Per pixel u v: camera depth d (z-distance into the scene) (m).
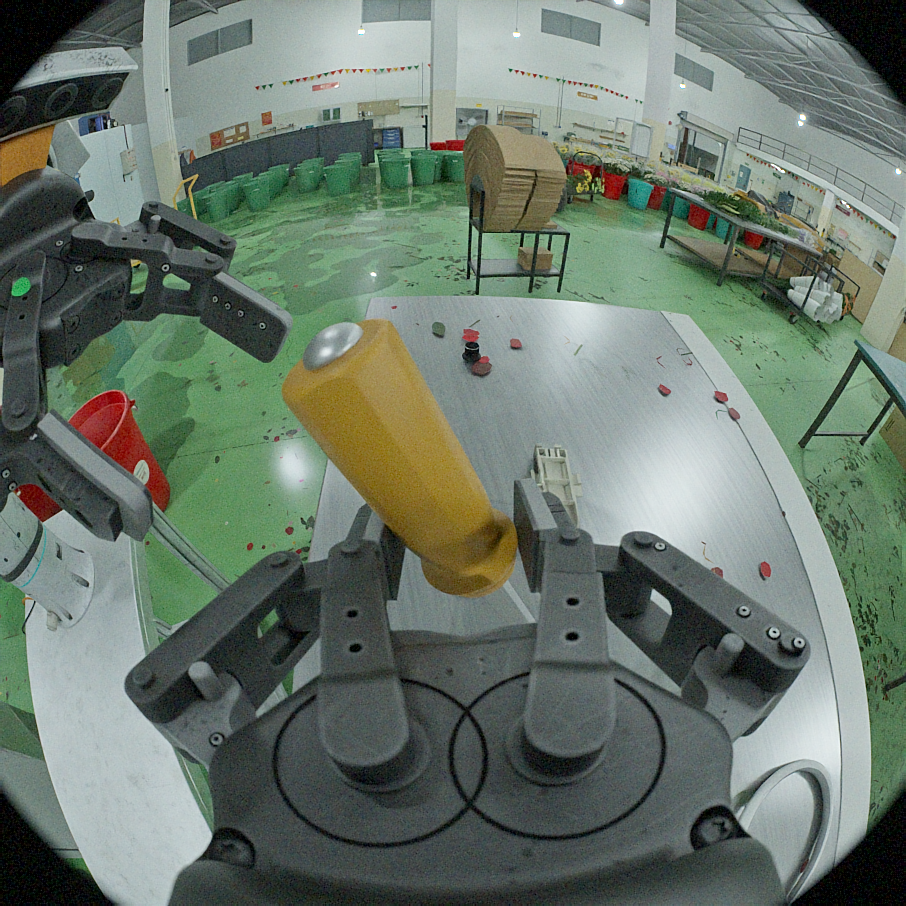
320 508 0.425
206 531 1.306
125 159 3.969
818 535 0.382
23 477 0.052
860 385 2.259
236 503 1.400
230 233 3.987
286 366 1.973
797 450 1.643
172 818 0.207
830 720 0.203
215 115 7.507
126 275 0.090
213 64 5.876
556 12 6.404
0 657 0.629
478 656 0.062
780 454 0.487
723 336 2.396
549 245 2.541
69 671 0.299
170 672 0.051
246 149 5.963
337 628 0.062
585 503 0.435
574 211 4.374
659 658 0.075
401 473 0.091
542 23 6.883
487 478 0.457
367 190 5.012
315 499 1.431
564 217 4.085
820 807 0.120
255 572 0.085
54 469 0.054
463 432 0.504
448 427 0.106
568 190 4.550
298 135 6.108
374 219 3.791
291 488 1.460
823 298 2.346
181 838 0.189
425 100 9.140
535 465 0.471
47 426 0.053
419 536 0.106
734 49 5.170
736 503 0.430
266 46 6.081
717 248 3.551
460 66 8.230
